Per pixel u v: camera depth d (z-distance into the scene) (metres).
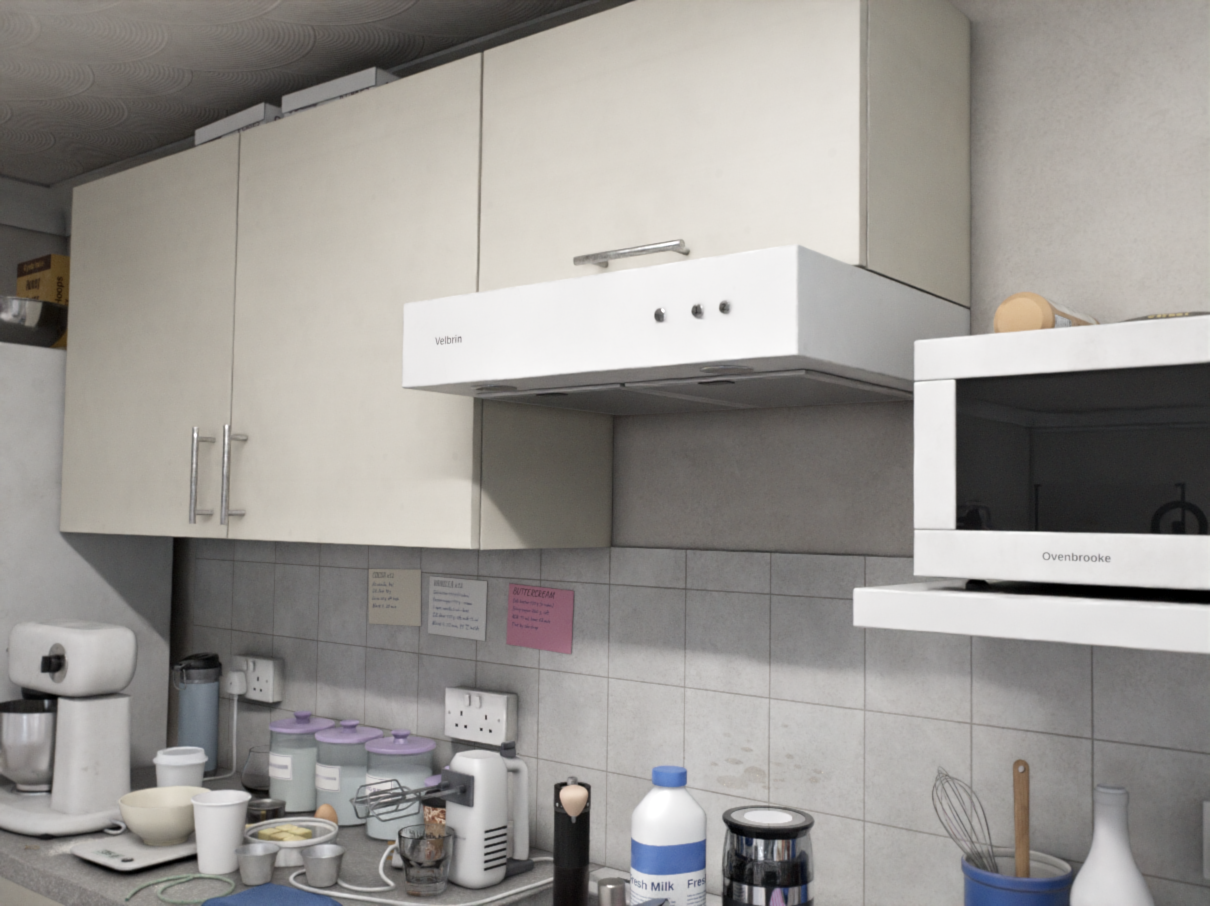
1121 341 1.082
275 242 1.978
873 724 1.591
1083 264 1.453
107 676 2.036
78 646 2.017
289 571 2.422
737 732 1.725
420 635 2.164
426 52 2.078
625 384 1.439
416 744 2.033
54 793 2.039
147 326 2.224
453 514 1.675
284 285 1.956
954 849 1.512
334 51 2.079
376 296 1.806
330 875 1.742
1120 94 1.435
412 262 1.757
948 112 1.493
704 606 1.773
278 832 1.912
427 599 2.157
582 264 1.494
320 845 1.791
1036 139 1.497
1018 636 1.102
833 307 1.239
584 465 1.848
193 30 1.997
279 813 2.033
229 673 2.441
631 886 1.329
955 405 1.180
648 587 1.841
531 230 1.606
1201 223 1.371
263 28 1.985
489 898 1.687
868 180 1.311
